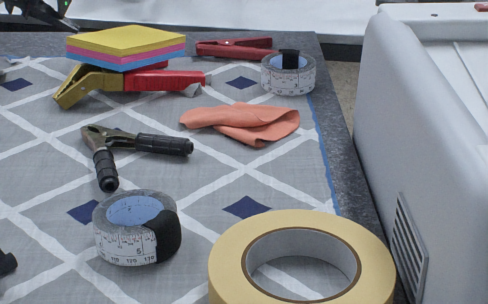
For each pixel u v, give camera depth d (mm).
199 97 753
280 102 746
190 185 596
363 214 561
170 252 501
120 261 495
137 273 492
